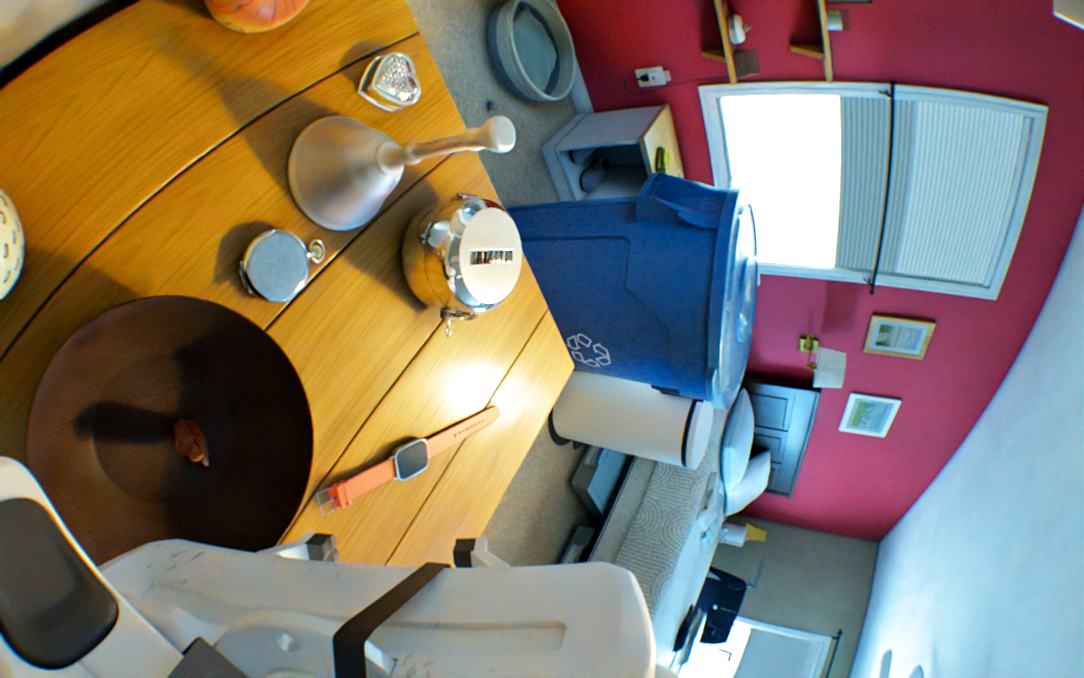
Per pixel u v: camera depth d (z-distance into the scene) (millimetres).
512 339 514
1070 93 679
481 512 501
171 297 176
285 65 244
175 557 123
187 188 209
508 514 1888
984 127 1045
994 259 1352
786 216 1877
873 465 2835
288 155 264
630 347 1221
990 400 1834
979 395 1867
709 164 1874
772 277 2163
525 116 1649
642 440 1831
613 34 1594
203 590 107
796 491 3639
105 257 173
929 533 2359
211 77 203
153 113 178
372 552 366
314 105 272
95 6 124
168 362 212
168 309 185
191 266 221
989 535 1460
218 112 214
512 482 1885
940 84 1050
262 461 256
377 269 347
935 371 1965
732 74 1345
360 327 340
